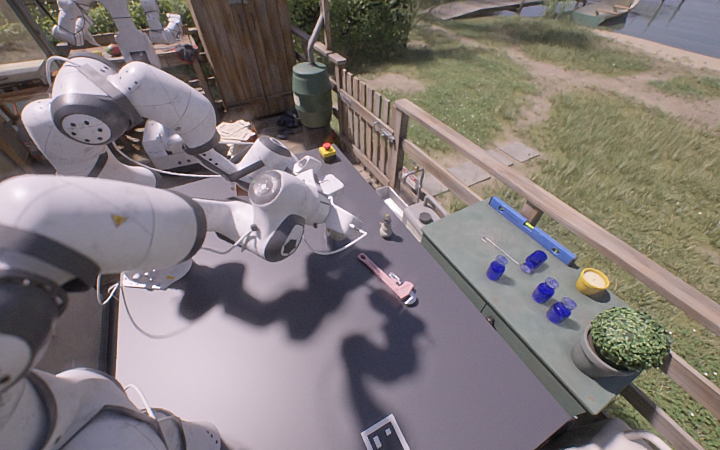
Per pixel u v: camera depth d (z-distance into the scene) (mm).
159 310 945
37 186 264
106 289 1963
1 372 223
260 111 3510
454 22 9345
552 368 936
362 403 766
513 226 1363
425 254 1105
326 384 797
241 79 3187
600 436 1032
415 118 1796
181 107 630
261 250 546
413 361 839
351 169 1477
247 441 710
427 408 758
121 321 919
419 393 782
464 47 7346
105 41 2850
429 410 755
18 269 247
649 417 1193
